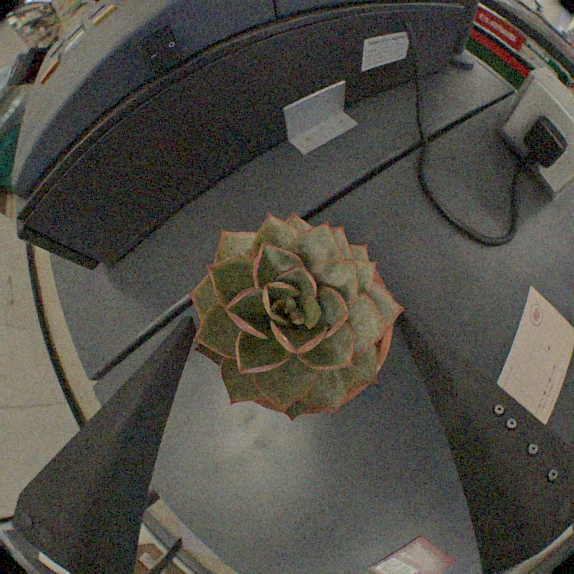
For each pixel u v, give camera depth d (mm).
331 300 87
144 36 75
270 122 188
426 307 180
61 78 89
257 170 214
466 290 180
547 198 188
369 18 127
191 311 194
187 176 185
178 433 176
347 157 210
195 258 203
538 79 110
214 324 92
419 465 156
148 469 53
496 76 231
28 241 121
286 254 86
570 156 128
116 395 60
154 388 67
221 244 106
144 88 106
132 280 204
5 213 1312
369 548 141
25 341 873
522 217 187
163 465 170
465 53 228
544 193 189
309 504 157
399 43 163
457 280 182
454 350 69
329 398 91
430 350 73
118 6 96
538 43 419
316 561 141
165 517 887
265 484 163
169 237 209
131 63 88
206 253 203
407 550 134
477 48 799
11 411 569
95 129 104
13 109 1024
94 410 1027
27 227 114
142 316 197
